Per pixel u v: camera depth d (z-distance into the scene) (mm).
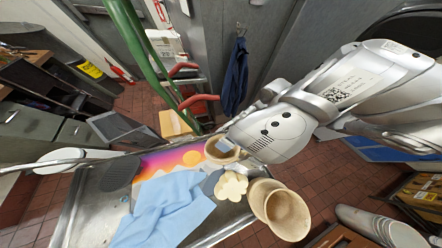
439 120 85
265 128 89
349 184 1148
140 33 284
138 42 168
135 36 162
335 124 246
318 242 740
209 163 329
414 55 67
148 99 1628
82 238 212
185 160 327
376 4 487
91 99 1204
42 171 612
